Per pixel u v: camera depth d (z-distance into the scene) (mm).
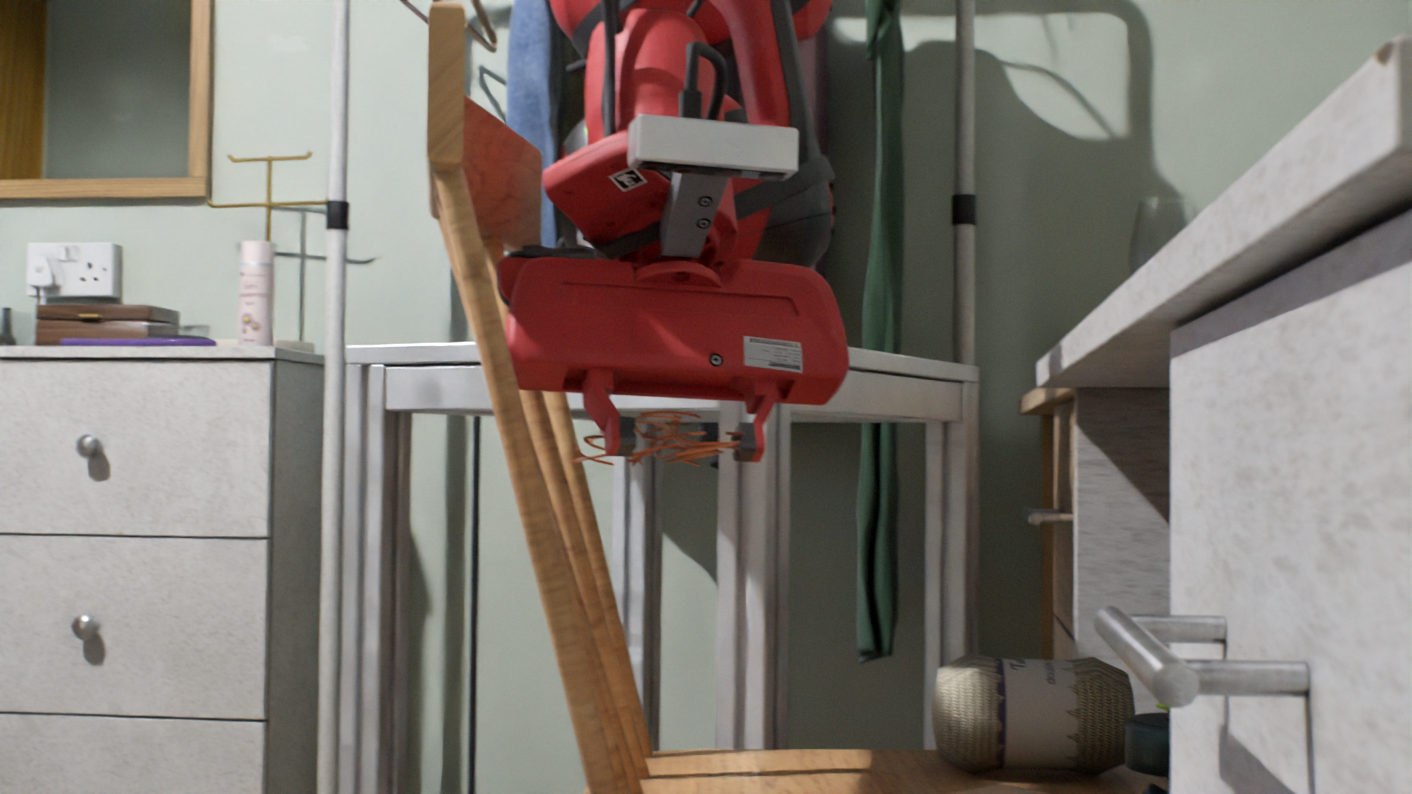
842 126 2571
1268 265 488
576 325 956
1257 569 514
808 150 1128
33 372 2357
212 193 2702
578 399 1295
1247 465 531
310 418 2456
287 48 2695
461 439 2632
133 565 2326
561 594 842
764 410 966
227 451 2314
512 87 2113
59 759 2330
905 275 2550
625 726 1072
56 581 2340
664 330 969
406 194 2659
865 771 1106
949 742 1083
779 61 1135
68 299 2728
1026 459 2516
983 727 1071
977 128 2544
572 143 1102
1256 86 2492
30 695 2339
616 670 1076
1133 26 2519
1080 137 2523
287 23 2696
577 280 973
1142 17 2518
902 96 2490
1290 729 465
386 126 2668
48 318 2544
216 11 2713
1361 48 2474
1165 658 441
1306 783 445
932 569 1605
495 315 840
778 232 1119
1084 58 2527
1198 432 631
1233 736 554
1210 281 534
